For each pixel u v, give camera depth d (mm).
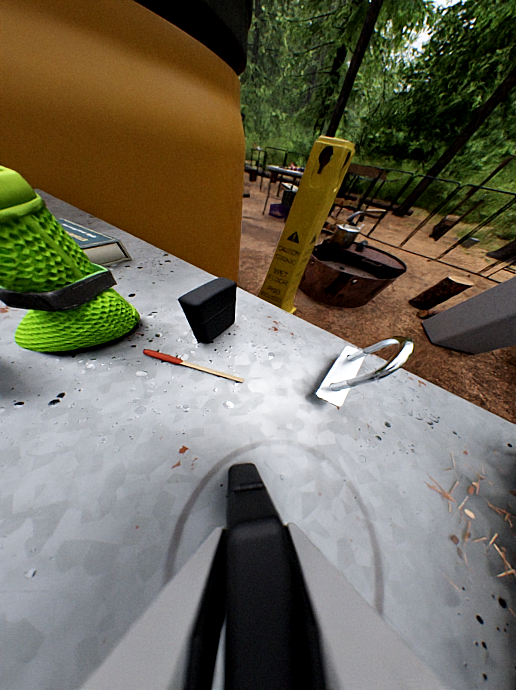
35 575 51
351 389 112
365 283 1166
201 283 168
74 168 285
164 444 77
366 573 61
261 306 157
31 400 81
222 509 66
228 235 588
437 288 1431
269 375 109
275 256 774
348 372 105
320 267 1220
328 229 2840
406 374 128
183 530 61
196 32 270
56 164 276
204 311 85
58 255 66
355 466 83
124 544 57
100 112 251
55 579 51
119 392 89
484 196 5627
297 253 713
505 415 938
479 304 1069
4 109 223
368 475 81
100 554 55
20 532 56
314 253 1527
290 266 776
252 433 86
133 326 113
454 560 66
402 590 59
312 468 79
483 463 92
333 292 1298
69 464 68
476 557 68
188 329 125
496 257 3556
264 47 13473
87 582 52
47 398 83
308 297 1454
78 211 244
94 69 227
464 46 5158
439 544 69
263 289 972
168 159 328
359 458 85
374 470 83
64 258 68
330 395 93
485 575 65
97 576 53
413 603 58
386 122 6708
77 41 211
